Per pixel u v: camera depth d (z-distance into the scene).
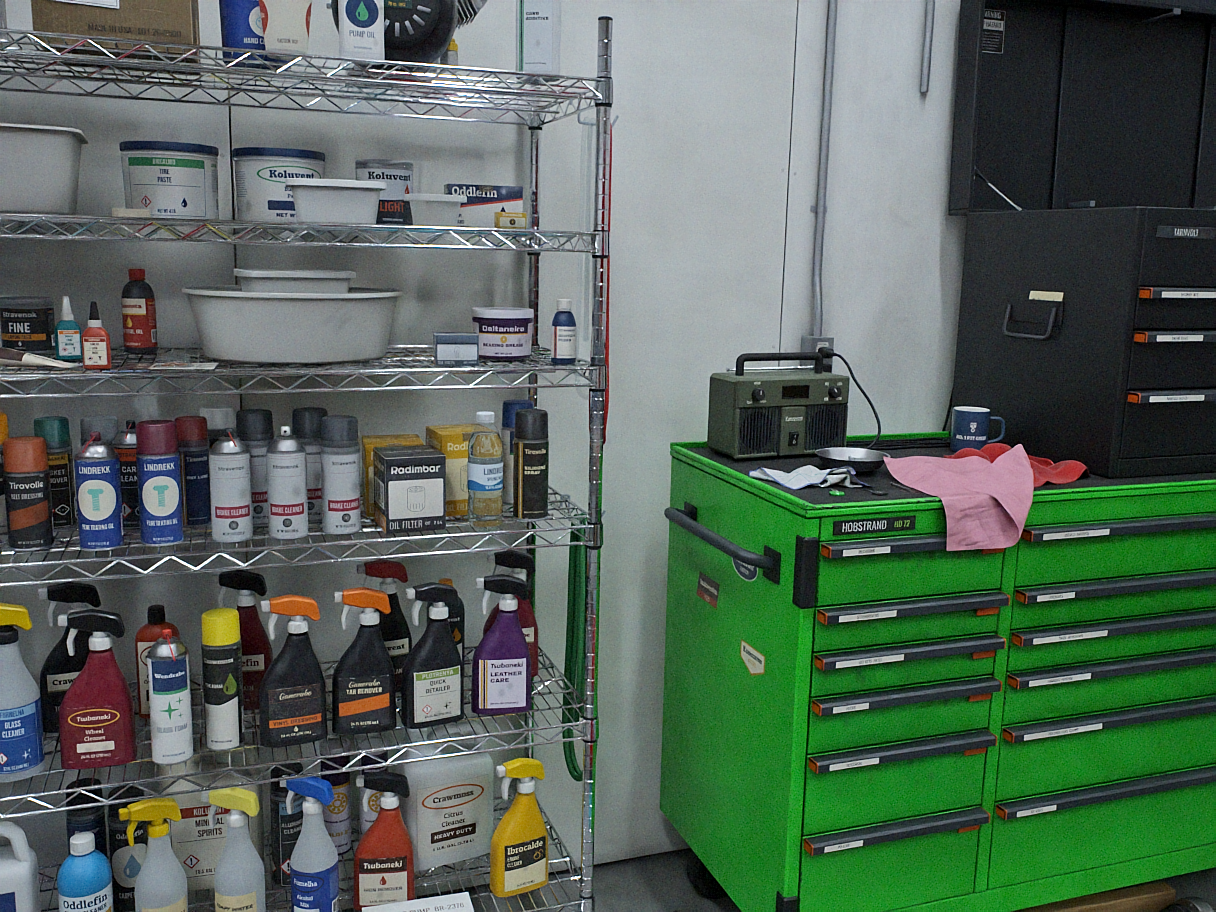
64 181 1.706
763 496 2.043
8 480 1.733
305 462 1.861
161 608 2.018
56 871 2.200
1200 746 2.343
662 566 2.615
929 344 2.761
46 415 2.105
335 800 2.251
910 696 2.017
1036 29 2.666
